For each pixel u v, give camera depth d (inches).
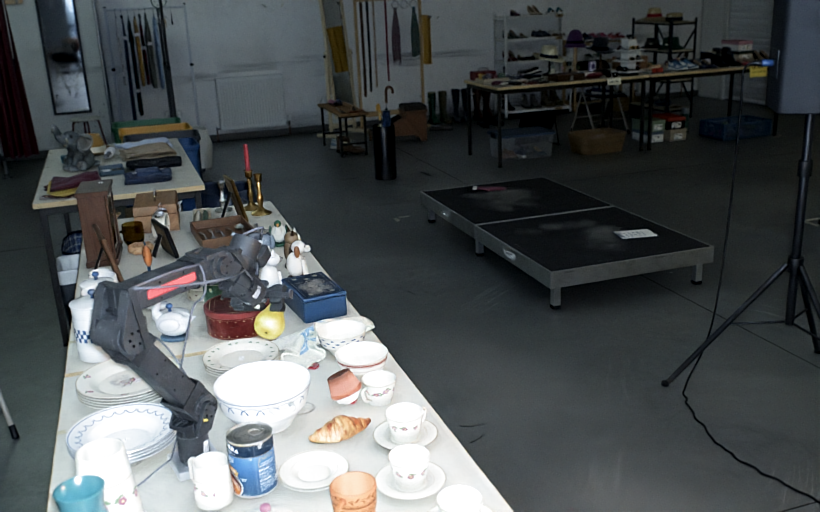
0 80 316.17
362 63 403.10
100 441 58.06
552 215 209.91
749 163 298.02
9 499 115.26
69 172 183.29
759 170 286.87
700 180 276.57
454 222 217.29
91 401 74.75
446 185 285.08
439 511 56.31
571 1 429.49
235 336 90.14
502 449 122.26
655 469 115.64
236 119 387.21
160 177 170.40
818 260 195.73
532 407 133.94
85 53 362.50
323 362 84.09
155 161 188.50
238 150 365.77
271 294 70.28
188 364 84.99
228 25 378.43
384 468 63.92
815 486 110.27
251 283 68.34
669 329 161.18
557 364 148.56
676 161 306.35
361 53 401.61
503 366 148.70
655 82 422.31
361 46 400.69
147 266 112.12
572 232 195.05
